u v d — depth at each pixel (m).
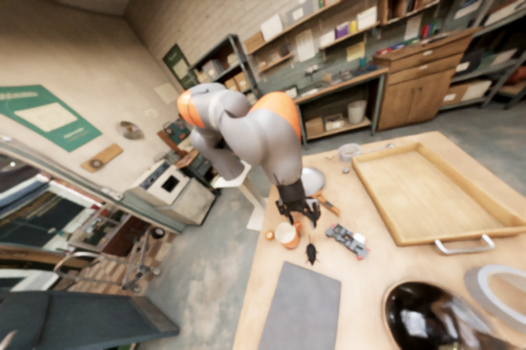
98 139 1.316
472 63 1.095
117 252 2.220
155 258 1.960
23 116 0.884
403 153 0.536
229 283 1.244
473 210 0.318
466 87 1.230
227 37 1.421
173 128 1.973
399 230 0.339
